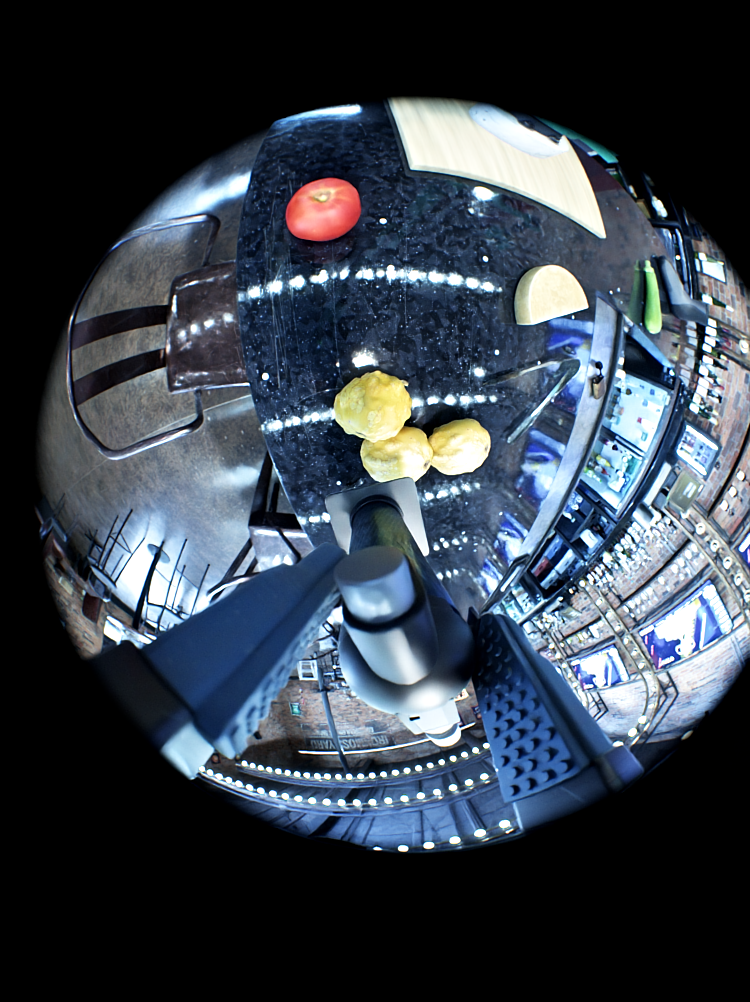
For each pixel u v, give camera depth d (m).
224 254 0.420
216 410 0.926
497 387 0.254
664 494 1.196
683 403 0.760
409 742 4.673
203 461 1.041
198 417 0.276
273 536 0.687
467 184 0.080
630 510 1.469
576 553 2.252
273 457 0.217
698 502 0.957
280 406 0.190
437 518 0.363
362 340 0.181
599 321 0.240
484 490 0.360
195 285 0.193
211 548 1.425
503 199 0.095
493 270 0.162
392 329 0.182
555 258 0.154
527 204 0.097
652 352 0.386
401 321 0.180
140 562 1.104
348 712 5.879
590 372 0.302
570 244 0.136
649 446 1.237
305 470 0.240
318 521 0.289
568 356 0.246
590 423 0.385
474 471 0.326
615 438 1.638
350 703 6.327
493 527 0.443
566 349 0.242
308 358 0.174
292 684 6.598
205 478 1.104
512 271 0.165
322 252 0.115
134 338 0.354
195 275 0.173
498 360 0.233
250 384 0.165
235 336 0.327
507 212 0.109
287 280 0.121
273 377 0.171
